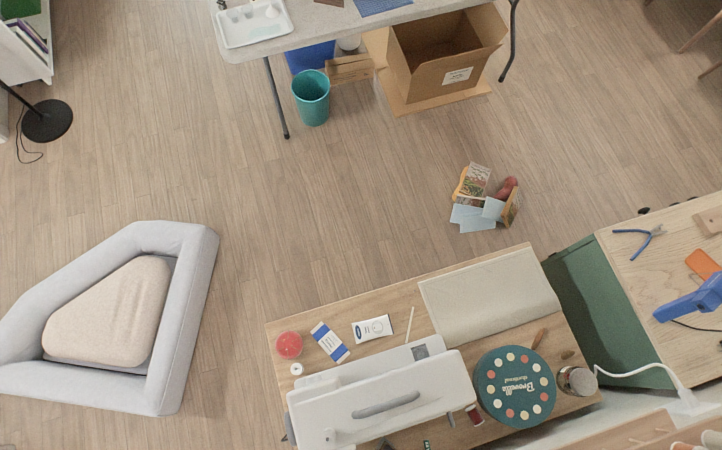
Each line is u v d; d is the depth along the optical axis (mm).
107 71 2378
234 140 2212
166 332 1648
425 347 1077
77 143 2213
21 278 1957
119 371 1802
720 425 621
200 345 1847
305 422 832
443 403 843
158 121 2257
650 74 2349
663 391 1062
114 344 1657
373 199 2089
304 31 1527
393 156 2172
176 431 1726
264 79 2349
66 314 1705
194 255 1755
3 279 1956
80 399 1563
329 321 1164
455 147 2189
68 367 1686
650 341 1007
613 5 2532
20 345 1684
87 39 2462
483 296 1182
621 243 1072
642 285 1034
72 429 1730
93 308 1697
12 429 1731
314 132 2226
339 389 857
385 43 2419
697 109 2266
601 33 2455
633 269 1048
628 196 2086
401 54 2095
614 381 1191
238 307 1905
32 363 1688
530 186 2109
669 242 1072
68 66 2393
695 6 2527
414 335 1149
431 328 1155
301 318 1167
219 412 1751
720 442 583
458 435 1061
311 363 1125
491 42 2049
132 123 2254
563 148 2184
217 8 1570
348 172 2142
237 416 1745
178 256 1923
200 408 1757
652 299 1021
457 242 2008
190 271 1734
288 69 2372
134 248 1865
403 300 1183
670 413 887
